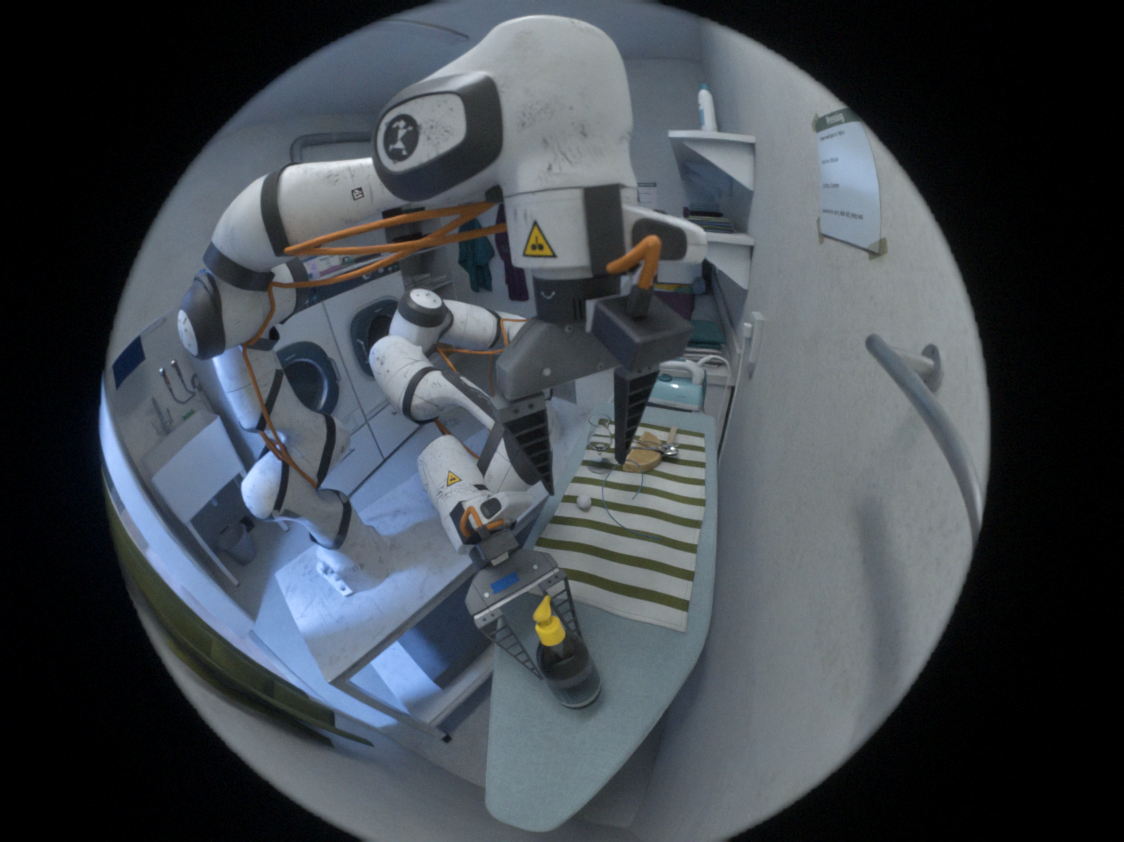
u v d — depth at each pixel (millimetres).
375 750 600
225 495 1839
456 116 143
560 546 655
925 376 163
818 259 396
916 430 180
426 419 640
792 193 470
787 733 235
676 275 2184
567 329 234
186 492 1207
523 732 386
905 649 119
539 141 154
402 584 725
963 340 104
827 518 332
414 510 918
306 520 566
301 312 1581
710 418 946
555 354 242
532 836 366
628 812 695
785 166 477
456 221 246
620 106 144
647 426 943
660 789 608
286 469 507
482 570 441
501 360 246
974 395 95
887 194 166
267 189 217
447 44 1187
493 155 163
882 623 168
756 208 797
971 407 101
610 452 870
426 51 1264
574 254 186
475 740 970
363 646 597
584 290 211
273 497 483
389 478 2238
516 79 131
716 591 872
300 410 528
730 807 230
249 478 472
